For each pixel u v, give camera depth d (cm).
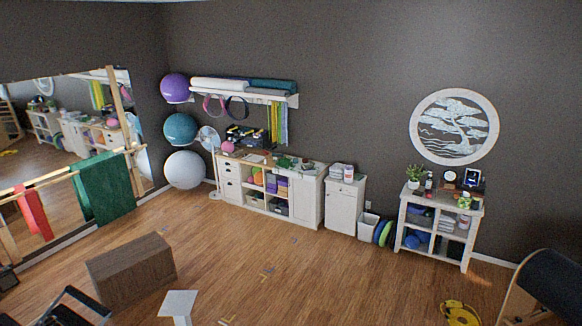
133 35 440.6
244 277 356.8
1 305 327.9
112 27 413.5
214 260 382.7
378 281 347.5
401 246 381.5
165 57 492.8
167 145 527.8
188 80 476.5
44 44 351.9
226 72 452.5
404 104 350.7
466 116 325.5
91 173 407.9
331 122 402.3
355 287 340.5
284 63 402.8
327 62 375.0
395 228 378.7
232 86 414.5
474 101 314.6
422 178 372.6
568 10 259.6
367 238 403.9
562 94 281.7
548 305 239.0
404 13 317.3
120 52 428.9
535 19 271.5
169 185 546.0
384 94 357.1
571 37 264.9
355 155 403.5
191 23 449.6
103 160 421.2
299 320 305.0
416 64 329.6
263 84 410.6
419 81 334.4
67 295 338.2
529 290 251.8
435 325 297.2
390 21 326.2
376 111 368.9
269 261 379.2
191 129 487.5
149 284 333.2
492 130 316.6
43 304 328.1
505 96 302.8
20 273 369.1
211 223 451.5
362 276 354.6
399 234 376.5
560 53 272.0
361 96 370.7
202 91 440.3
